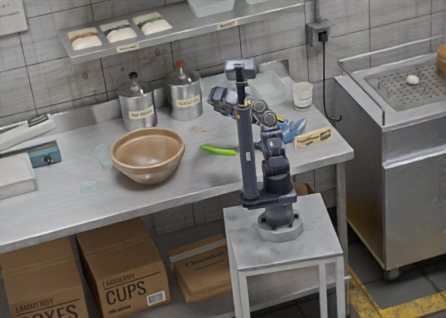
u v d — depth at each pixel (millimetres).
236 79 3362
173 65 4349
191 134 4190
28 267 4185
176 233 4708
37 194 3935
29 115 4257
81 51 3910
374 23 4557
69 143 4227
